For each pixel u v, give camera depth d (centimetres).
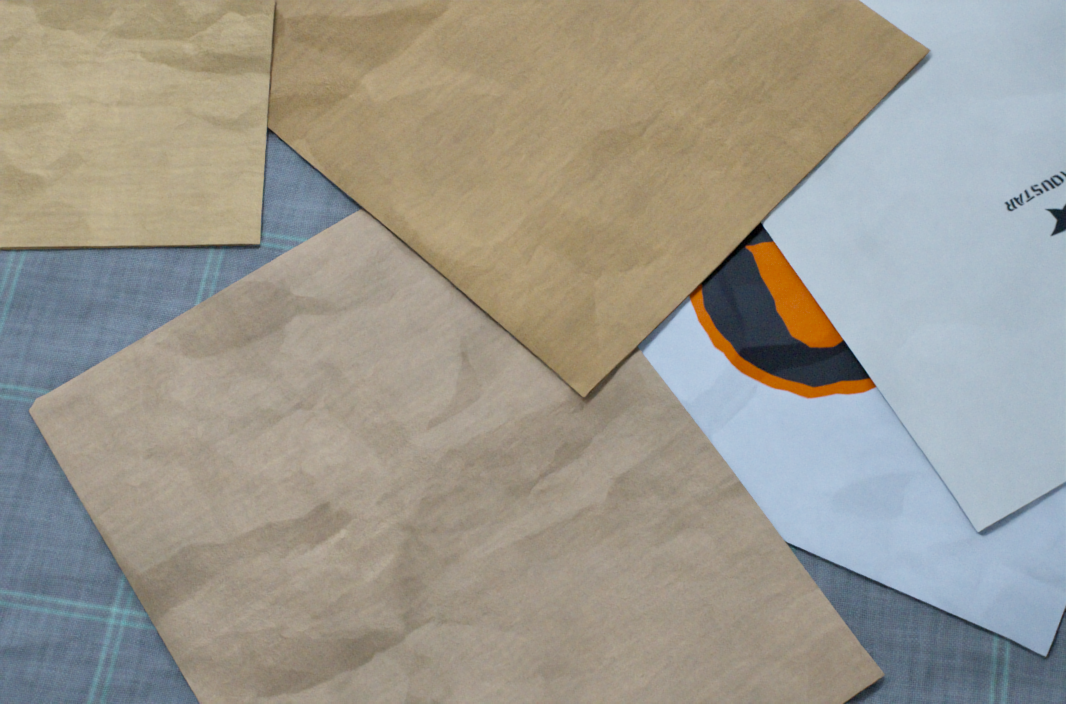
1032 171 54.1
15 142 56.2
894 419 51.2
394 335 52.8
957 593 49.1
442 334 52.7
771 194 53.9
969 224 53.5
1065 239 53.1
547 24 56.9
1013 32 56.2
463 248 53.6
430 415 51.8
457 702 48.5
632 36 56.4
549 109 55.6
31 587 50.4
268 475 51.4
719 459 50.8
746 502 50.2
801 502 50.3
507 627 49.3
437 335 52.7
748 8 56.7
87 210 55.1
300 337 53.0
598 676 48.6
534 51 56.5
